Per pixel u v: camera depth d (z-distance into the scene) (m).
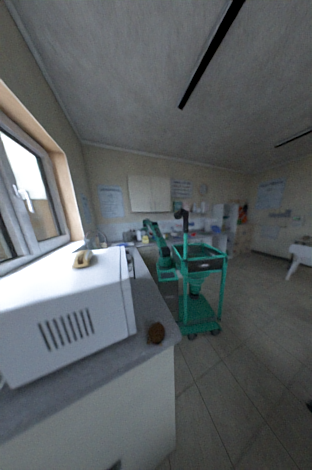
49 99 0.890
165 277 1.027
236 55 0.810
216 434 0.659
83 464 0.358
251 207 3.428
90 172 1.744
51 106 0.907
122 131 1.484
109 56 0.788
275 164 2.754
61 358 0.325
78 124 1.344
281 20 0.669
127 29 0.678
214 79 0.950
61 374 0.325
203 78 0.939
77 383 0.306
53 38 0.700
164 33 0.698
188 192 2.540
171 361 0.435
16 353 0.277
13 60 0.570
